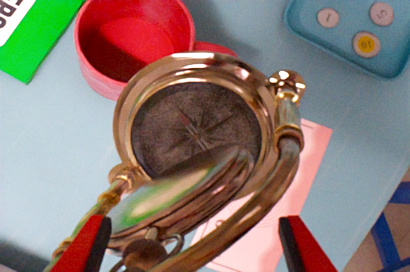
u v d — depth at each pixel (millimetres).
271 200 117
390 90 491
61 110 498
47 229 467
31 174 482
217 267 451
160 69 228
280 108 173
